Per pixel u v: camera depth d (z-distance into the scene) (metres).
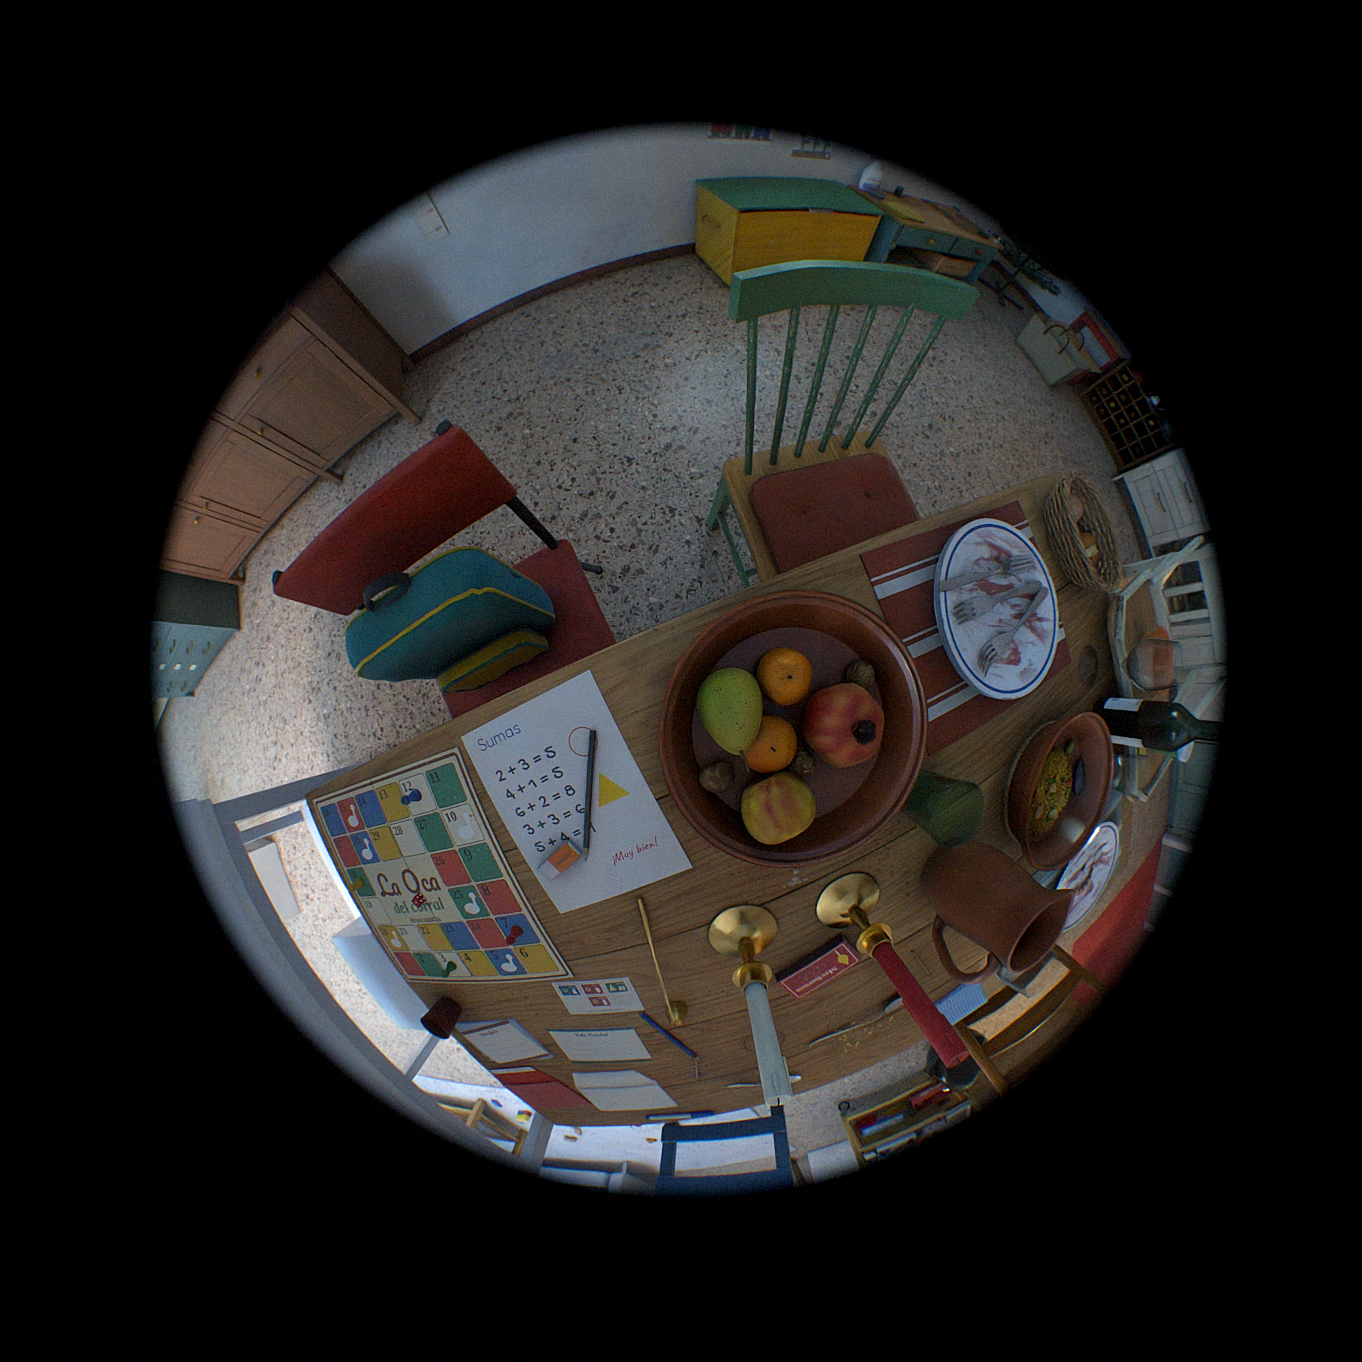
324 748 1.161
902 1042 0.408
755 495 0.705
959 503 1.187
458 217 0.602
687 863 0.414
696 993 0.412
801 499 0.705
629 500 1.182
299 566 0.338
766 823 0.346
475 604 0.420
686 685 0.387
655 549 1.179
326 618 1.172
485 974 0.409
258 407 0.560
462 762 0.416
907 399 1.196
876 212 0.755
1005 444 1.195
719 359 1.196
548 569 0.718
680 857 0.415
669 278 1.208
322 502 1.184
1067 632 0.424
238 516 0.843
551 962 0.410
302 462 0.925
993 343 1.212
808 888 0.416
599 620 0.718
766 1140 1.104
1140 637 0.381
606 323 1.200
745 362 1.196
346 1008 1.121
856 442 0.733
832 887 0.411
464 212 0.593
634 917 0.415
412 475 0.352
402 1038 1.121
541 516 1.181
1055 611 0.390
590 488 1.183
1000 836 0.417
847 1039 0.409
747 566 1.179
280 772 1.156
